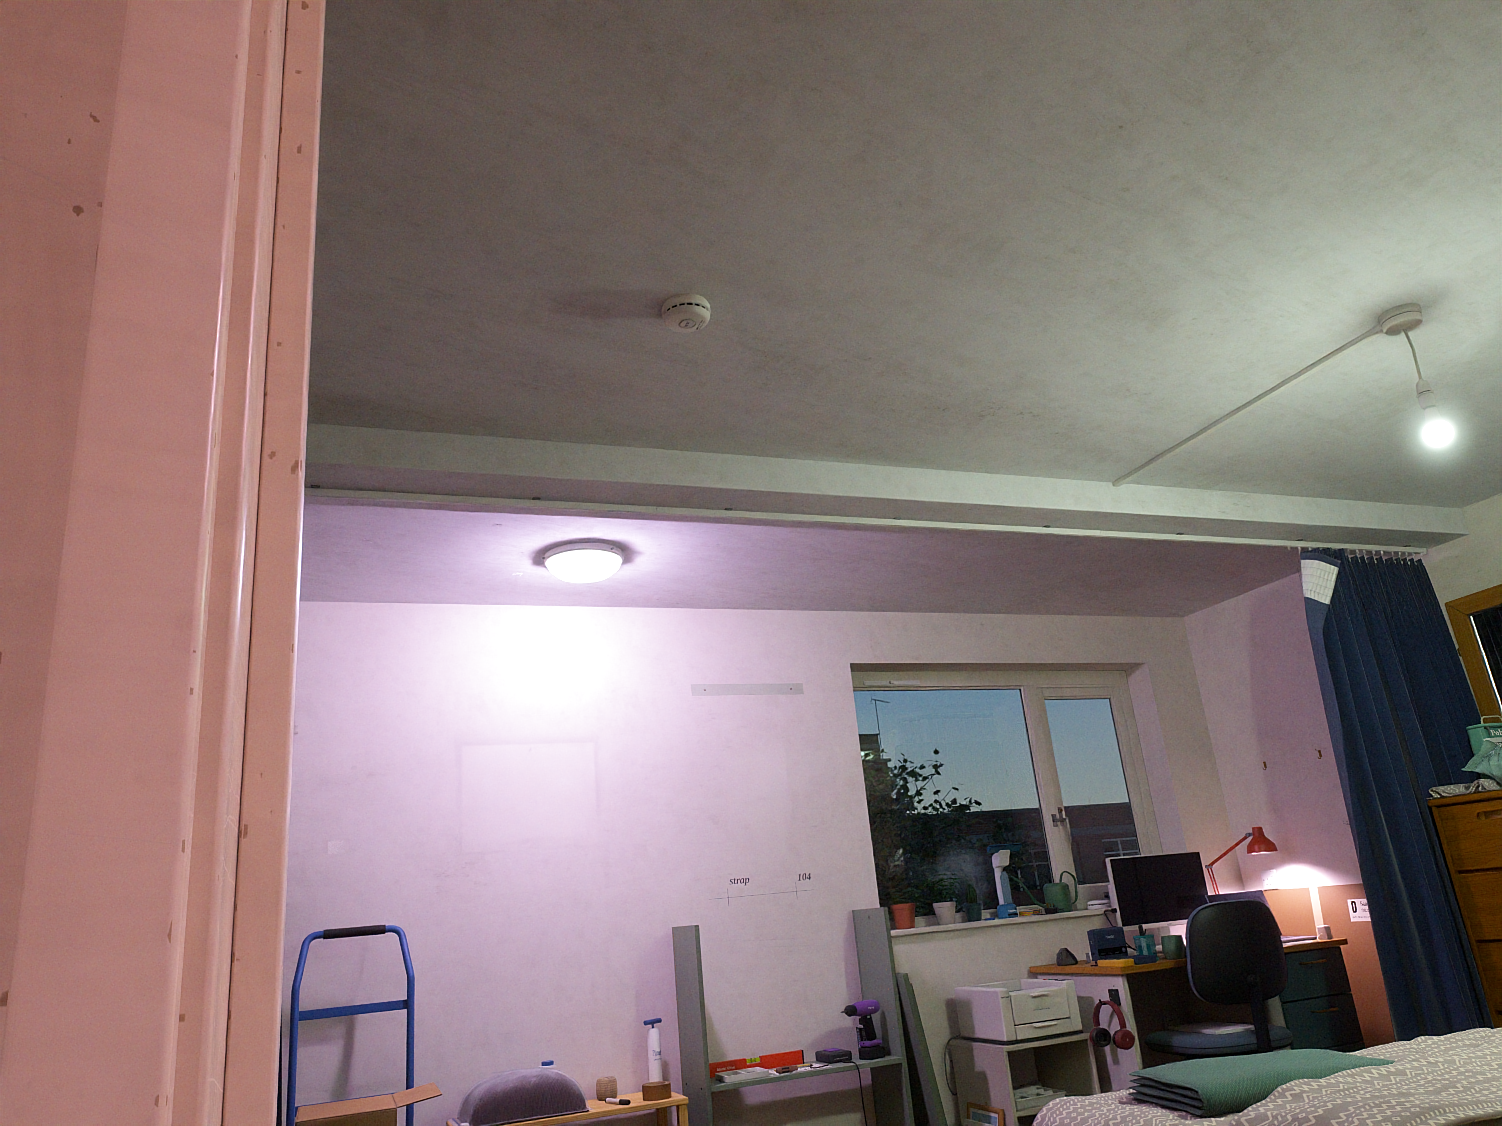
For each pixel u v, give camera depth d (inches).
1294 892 195.53
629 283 89.91
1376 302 104.29
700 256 87.16
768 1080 151.68
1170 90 73.68
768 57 67.62
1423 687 161.22
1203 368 114.52
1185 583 197.65
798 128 73.97
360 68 65.54
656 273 88.88
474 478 114.15
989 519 141.25
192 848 8.70
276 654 11.08
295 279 12.50
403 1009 148.84
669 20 64.16
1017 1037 162.21
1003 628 206.19
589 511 123.45
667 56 66.80
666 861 168.52
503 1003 153.57
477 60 65.76
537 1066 152.46
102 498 8.78
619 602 177.09
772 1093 162.69
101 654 8.44
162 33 10.37
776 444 123.25
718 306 94.49
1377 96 76.14
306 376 12.20
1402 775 152.86
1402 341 112.67
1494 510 164.64
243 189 10.73
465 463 112.74
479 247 83.44
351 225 79.55
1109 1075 165.60
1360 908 182.73
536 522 139.70
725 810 174.65
